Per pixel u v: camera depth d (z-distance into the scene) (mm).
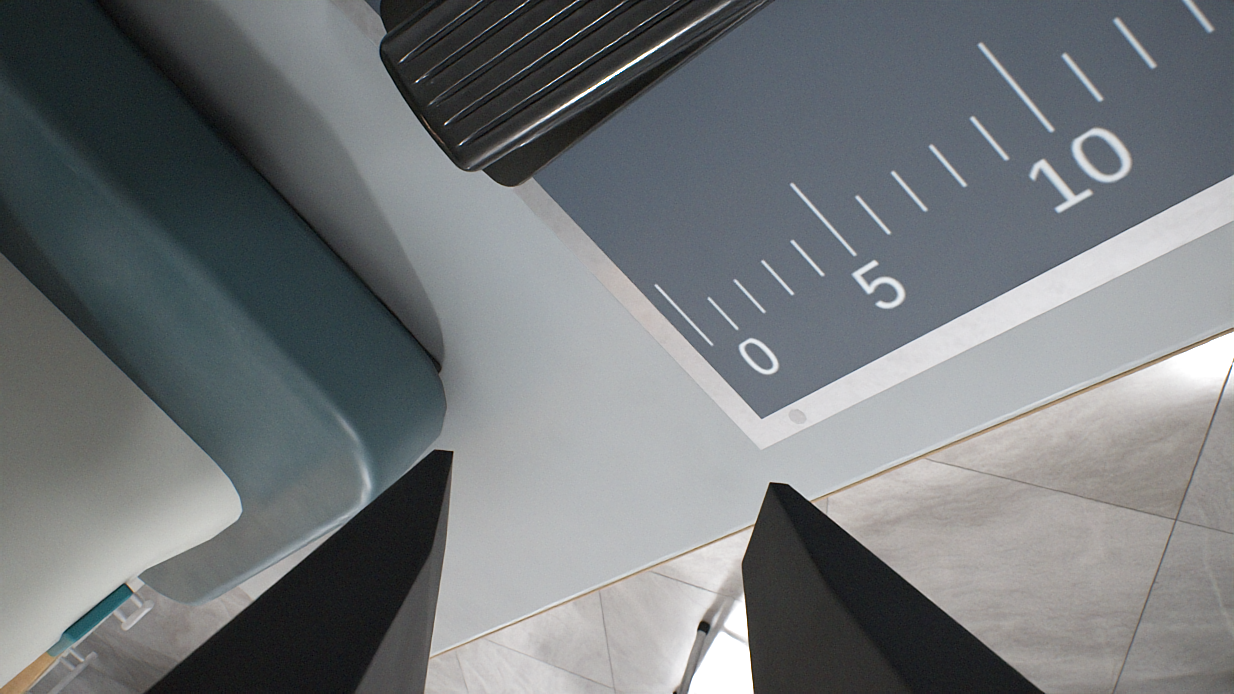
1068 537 1353
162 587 402
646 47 192
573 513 327
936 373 229
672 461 289
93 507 291
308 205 297
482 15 197
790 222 223
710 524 298
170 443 308
